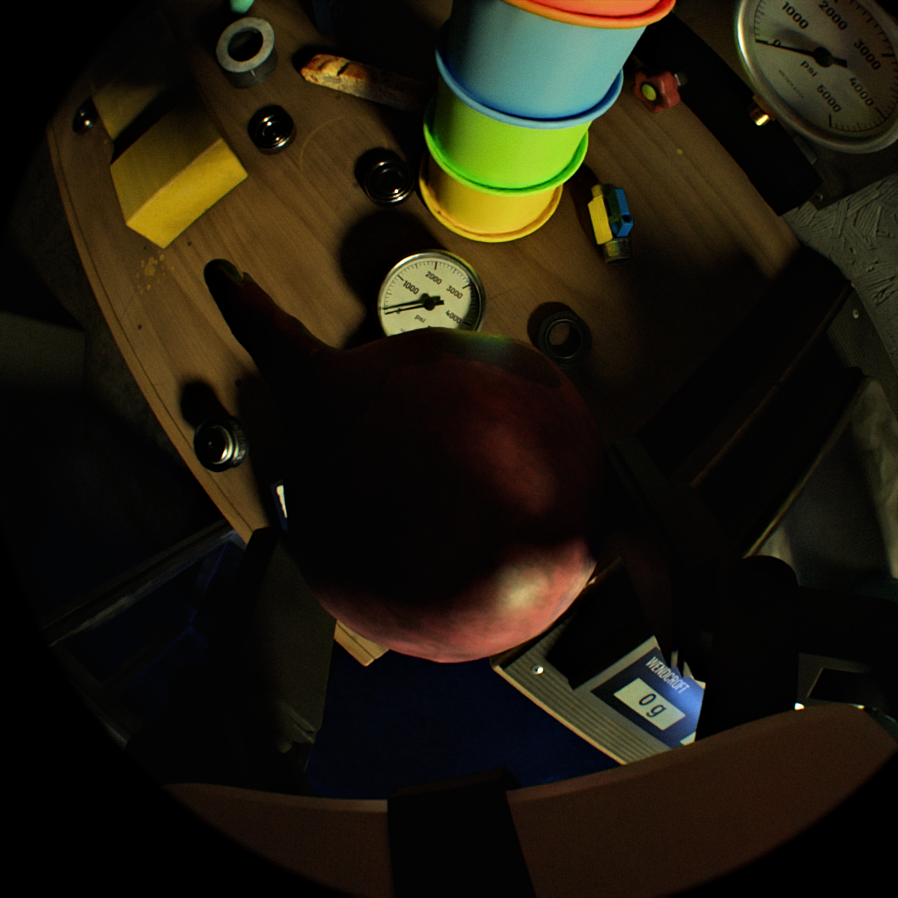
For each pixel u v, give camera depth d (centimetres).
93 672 95.0
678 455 62.9
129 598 49.7
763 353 39.2
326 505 7.4
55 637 28.9
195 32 29.3
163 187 23.4
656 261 34.6
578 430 8.4
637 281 34.3
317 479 7.7
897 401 33.9
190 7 29.1
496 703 118.9
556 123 18.9
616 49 14.7
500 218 29.9
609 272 34.0
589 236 33.9
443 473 7.1
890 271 29.5
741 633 5.1
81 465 101.8
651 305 34.4
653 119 35.4
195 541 79.8
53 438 84.4
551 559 7.5
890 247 28.0
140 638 101.6
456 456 7.2
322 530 7.4
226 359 29.6
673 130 35.6
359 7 32.0
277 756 6.2
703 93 24.5
